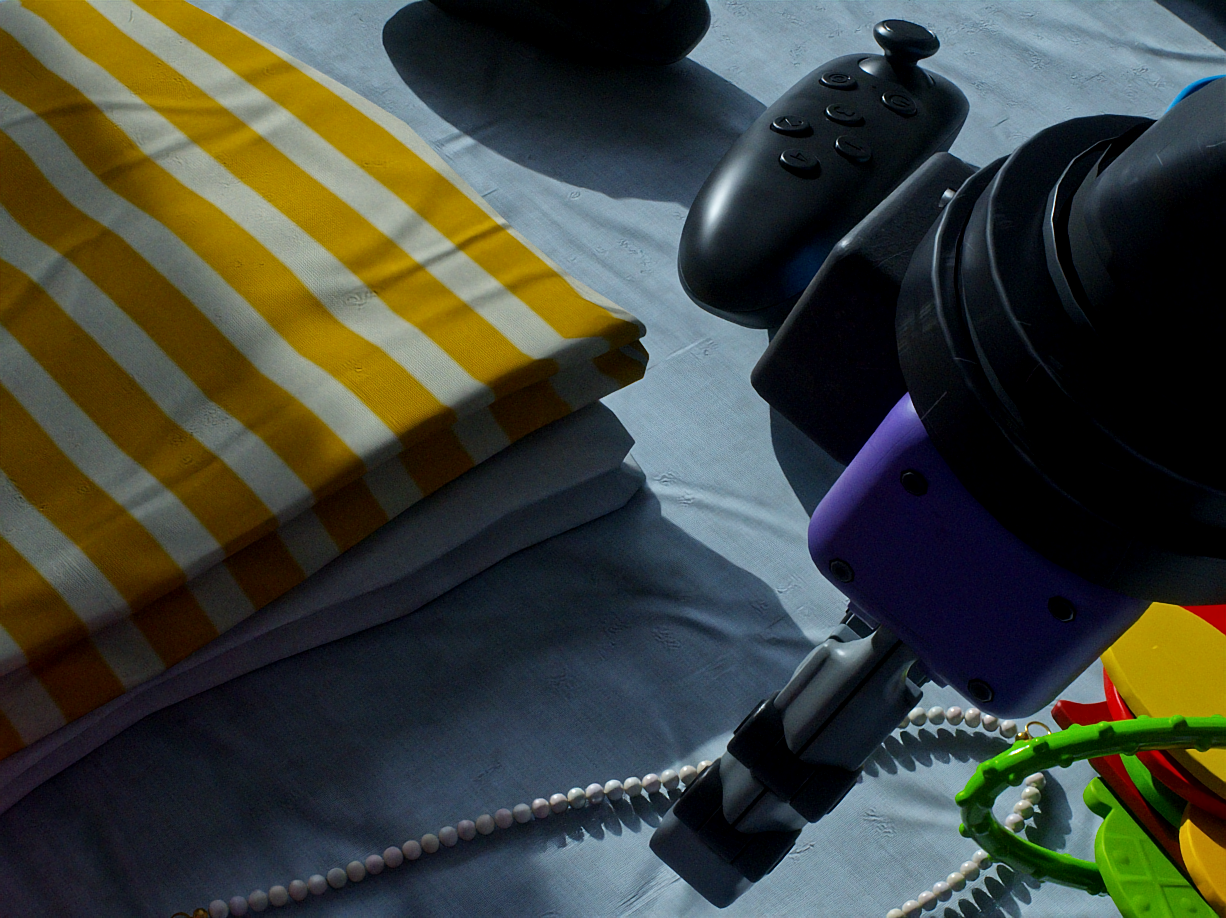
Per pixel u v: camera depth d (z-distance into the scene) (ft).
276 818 1.577
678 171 2.060
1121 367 0.927
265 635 1.649
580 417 1.770
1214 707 1.531
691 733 1.649
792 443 1.845
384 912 1.533
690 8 2.118
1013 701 1.049
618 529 1.772
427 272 1.757
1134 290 0.905
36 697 1.514
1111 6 2.269
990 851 1.494
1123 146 0.990
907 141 1.935
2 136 1.836
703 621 1.717
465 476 1.722
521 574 1.736
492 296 1.745
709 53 2.179
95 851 1.549
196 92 1.890
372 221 1.789
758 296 1.802
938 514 1.005
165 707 1.633
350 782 1.600
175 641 1.565
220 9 2.188
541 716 1.649
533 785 1.609
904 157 1.921
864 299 1.031
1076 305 0.934
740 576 1.749
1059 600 0.989
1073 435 0.931
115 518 1.582
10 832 1.555
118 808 1.574
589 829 1.588
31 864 1.539
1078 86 2.179
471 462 1.702
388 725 1.635
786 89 2.149
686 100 2.129
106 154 1.844
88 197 1.813
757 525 1.784
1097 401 0.927
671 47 2.090
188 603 1.578
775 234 1.812
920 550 1.025
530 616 1.710
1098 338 0.929
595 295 1.759
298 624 1.658
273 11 2.190
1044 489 0.944
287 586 1.615
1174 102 1.646
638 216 2.015
